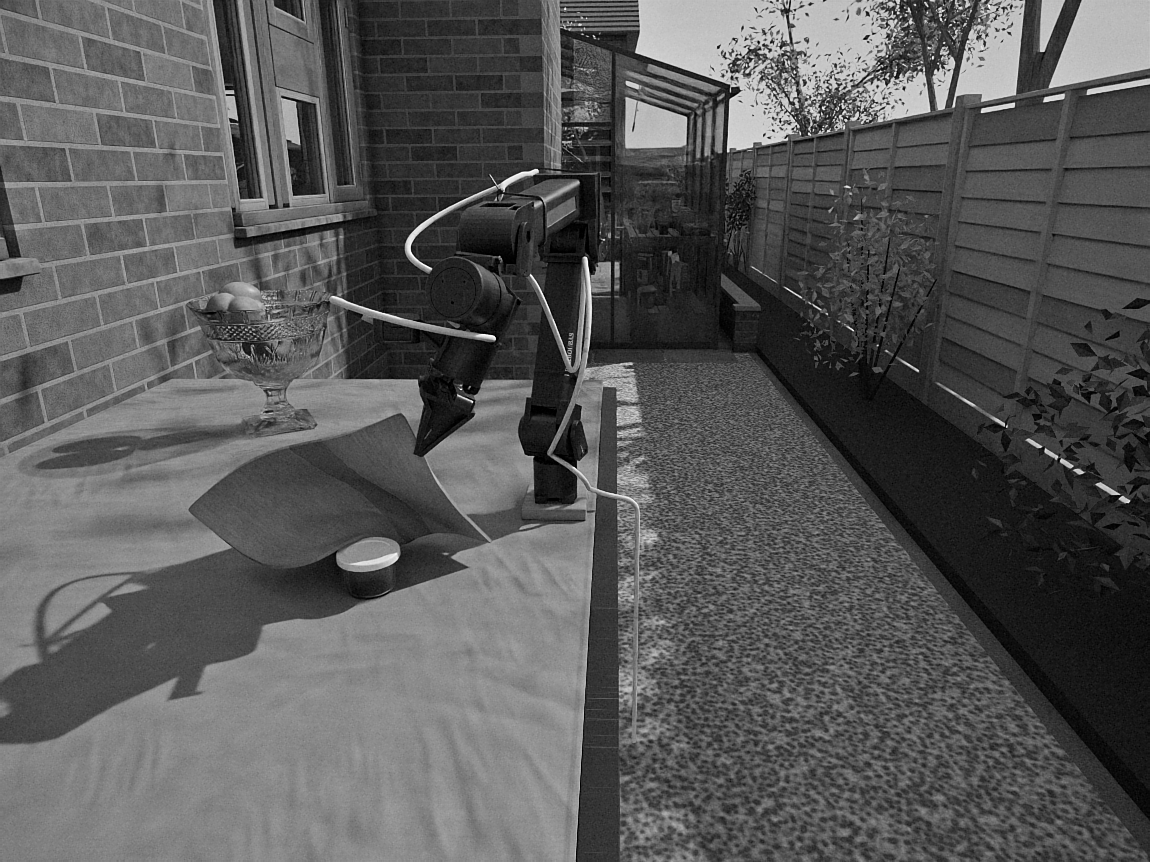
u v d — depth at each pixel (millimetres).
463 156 3579
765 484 3155
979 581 2292
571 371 1004
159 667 741
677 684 1920
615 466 1253
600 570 923
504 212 793
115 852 538
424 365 3895
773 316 6600
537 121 3522
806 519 2833
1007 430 3335
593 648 771
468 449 1327
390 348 3873
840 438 3542
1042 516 2125
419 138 3560
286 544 902
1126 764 1580
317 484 930
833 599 2298
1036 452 3110
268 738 646
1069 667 1891
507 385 1732
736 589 2358
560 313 1022
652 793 1582
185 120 2010
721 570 2472
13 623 817
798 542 2656
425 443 842
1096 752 1674
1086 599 2192
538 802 578
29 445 1364
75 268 1596
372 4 3393
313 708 682
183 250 2002
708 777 1623
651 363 5202
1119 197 2629
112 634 795
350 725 661
